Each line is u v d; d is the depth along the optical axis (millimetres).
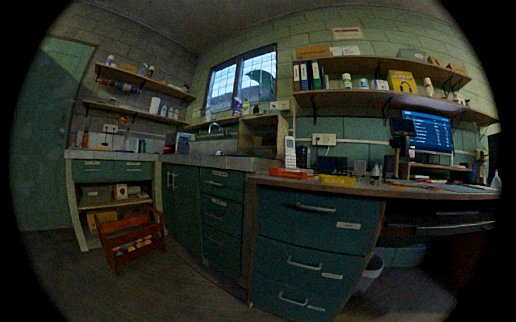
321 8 835
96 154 611
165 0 675
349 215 333
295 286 396
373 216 295
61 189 502
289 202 428
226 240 694
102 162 666
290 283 407
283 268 426
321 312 326
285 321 406
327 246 358
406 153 331
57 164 469
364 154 807
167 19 986
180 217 932
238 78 1432
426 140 464
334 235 350
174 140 1144
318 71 750
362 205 315
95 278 312
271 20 1151
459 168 243
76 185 518
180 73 1650
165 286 536
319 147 978
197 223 821
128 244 617
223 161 680
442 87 353
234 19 1188
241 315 447
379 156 747
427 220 207
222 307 487
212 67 1649
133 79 1031
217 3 901
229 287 650
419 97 407
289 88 1090
